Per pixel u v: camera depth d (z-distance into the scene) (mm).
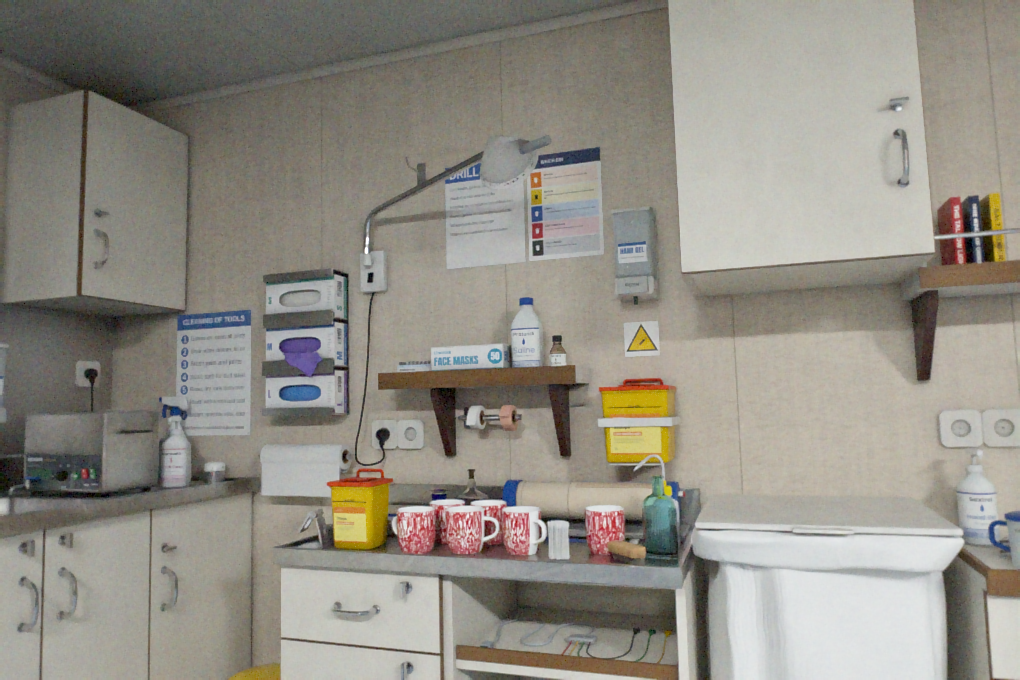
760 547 1312
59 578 1611
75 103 2079
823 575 1302
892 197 1375
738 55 1493
